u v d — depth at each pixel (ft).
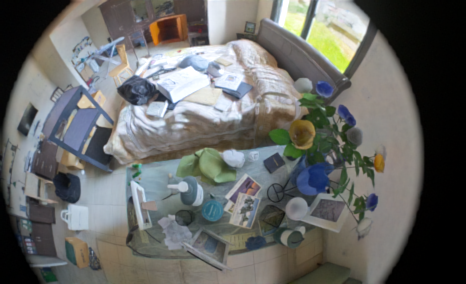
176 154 4.967
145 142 3.918
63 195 3.635
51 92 4.101
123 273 3.213
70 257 2.288
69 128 3.178
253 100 3.741
